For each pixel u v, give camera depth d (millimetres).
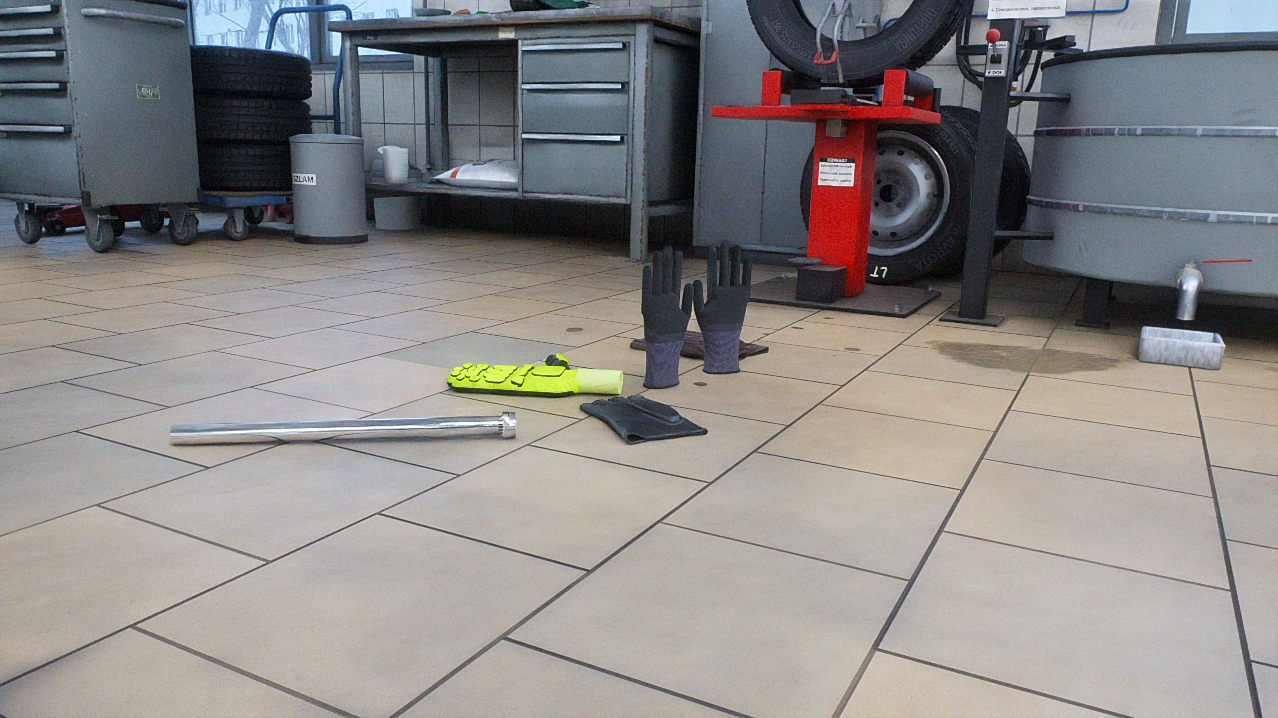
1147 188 2115
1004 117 2251
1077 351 2047
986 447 1356
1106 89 2178
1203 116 2014
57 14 3014
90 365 1677
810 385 1683
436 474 1180
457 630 805
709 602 868
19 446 1238
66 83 3053
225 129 3663
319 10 4183
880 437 1386
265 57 3677
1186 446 1386
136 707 684
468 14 3484
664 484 1168
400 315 2240
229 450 1247
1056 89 2359
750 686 734
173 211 3473
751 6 2592
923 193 2875
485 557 948
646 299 1581
